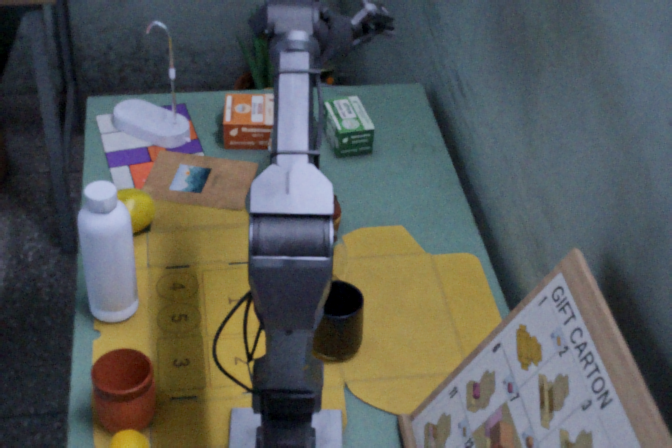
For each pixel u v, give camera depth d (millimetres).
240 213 1728
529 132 1514
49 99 2459
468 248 1692
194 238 1674
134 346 1490
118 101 1968
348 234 1700
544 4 1423
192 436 1372
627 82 1174
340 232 1707
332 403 1426
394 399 1437
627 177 1189
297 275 1017
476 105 1777
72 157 3091
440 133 1938
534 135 1493
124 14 3044
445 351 1511
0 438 2298
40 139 3152
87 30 3058
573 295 1215
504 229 1662
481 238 1714
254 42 2929
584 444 1116
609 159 1236
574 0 1315
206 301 1566
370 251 1670
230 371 1462
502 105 1634
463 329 1547
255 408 1237
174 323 1528
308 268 1013
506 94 1611
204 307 1556
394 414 1419
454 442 1297
